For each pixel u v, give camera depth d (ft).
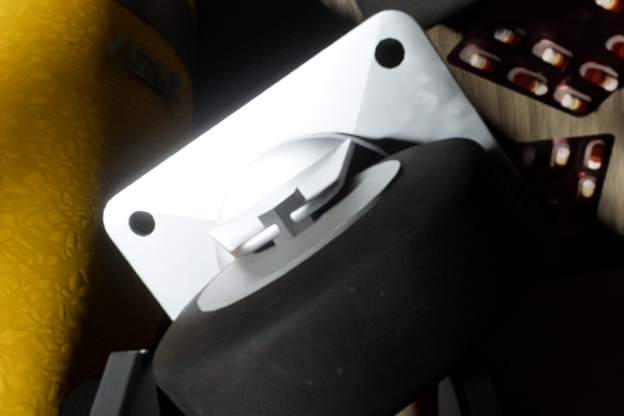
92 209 0.890
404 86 0.720
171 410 2.488
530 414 0.495
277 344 0.438
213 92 1.524
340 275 0.436
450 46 1.470
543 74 1.529
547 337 2.345
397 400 0.441
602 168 1.730
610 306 2.356
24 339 0.805
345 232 0.473
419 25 0.707
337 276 0.436
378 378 0.438
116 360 0.536
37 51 0.964
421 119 0.725
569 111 1.602
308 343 0.436
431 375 0.442
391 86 0.722
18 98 0.921
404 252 0.439
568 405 2.219
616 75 1.541
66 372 0.817
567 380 2.259
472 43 1.467
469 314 0.449
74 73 0.962
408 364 0.439
